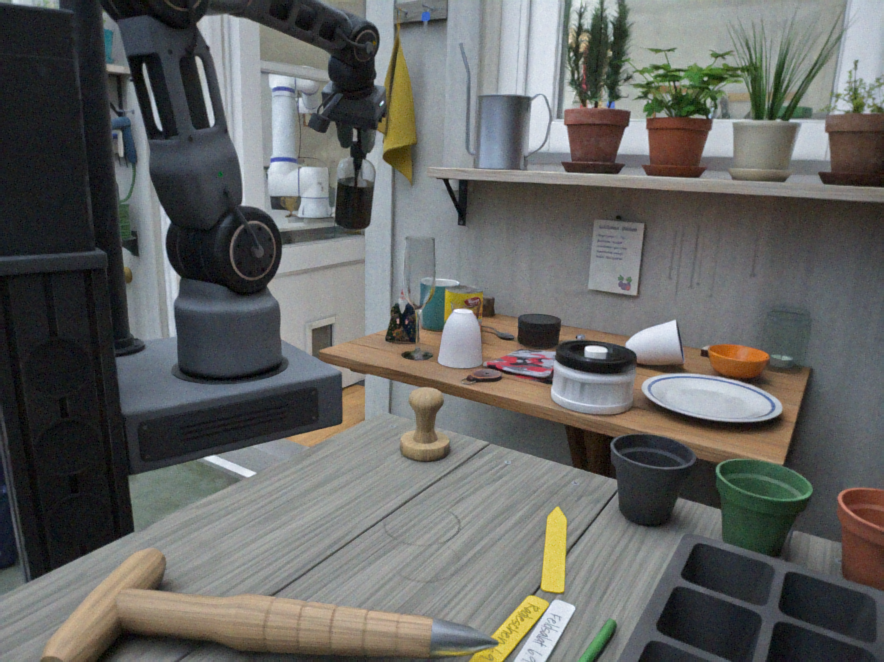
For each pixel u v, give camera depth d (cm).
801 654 34.2
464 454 65.2
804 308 117.1
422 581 45.2
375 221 165.9
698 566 41.9
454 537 50.7
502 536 51.0
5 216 60.4
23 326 62.2
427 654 36.0
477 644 36.2
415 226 160.8
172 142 74.2
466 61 136.9
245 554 47.5
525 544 50.0
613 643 39.8
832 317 114.9
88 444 68.4
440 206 155.6
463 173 135.7
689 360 120.5
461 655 36.2
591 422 92.1
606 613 42.5
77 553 70.3
